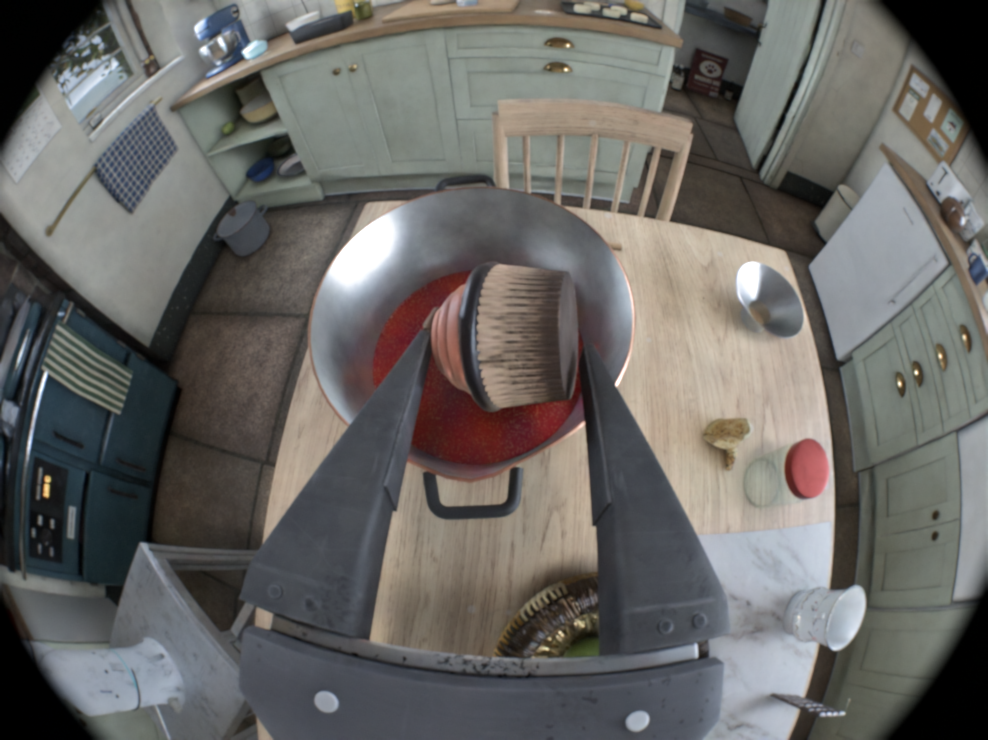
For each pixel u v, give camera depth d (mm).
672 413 435
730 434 394
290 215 1730
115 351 888
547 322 132
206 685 342
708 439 398
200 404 1318
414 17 839
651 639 74
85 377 708
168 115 974
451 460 407
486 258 488
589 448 138
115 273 980
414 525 401
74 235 688
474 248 474
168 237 1268
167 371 1404
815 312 1340
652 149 1812
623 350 322
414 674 64
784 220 1586
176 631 382
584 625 334
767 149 1578
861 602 215
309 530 93
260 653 60
